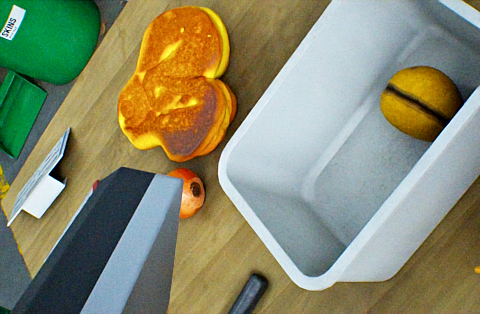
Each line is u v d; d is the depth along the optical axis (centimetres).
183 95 68.5
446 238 51.6
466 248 50.3
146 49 72.2
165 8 81.8
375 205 56.1
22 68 233.6
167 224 7.4
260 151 57.1
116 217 6.9
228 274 64.9
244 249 64.3
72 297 5.7
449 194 49.6
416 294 52.0
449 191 49.3
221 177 55.7
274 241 50.5
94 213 6.9
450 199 50.2
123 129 73.7
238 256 64.6
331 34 53.5
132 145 79.3
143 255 6.4
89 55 239.6
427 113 50.3
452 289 50.2
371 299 54.4
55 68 236.5
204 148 66.9
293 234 53.2
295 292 59.4
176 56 69.3
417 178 44.2
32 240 88.1
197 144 66.5
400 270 53.4
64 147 84.2
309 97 56.1
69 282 5.9
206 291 66.1
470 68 53.5
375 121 58.1
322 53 54.1
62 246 6.5
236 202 53.9
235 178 55.9
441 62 55.4
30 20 221.0
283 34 68.0
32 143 252.3
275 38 68.6
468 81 53.4
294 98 55.5
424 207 48.6
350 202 57.7
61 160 88.2
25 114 260.1
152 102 71.0
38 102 256.0
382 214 45.2
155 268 7.1
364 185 57.3
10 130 264.8
